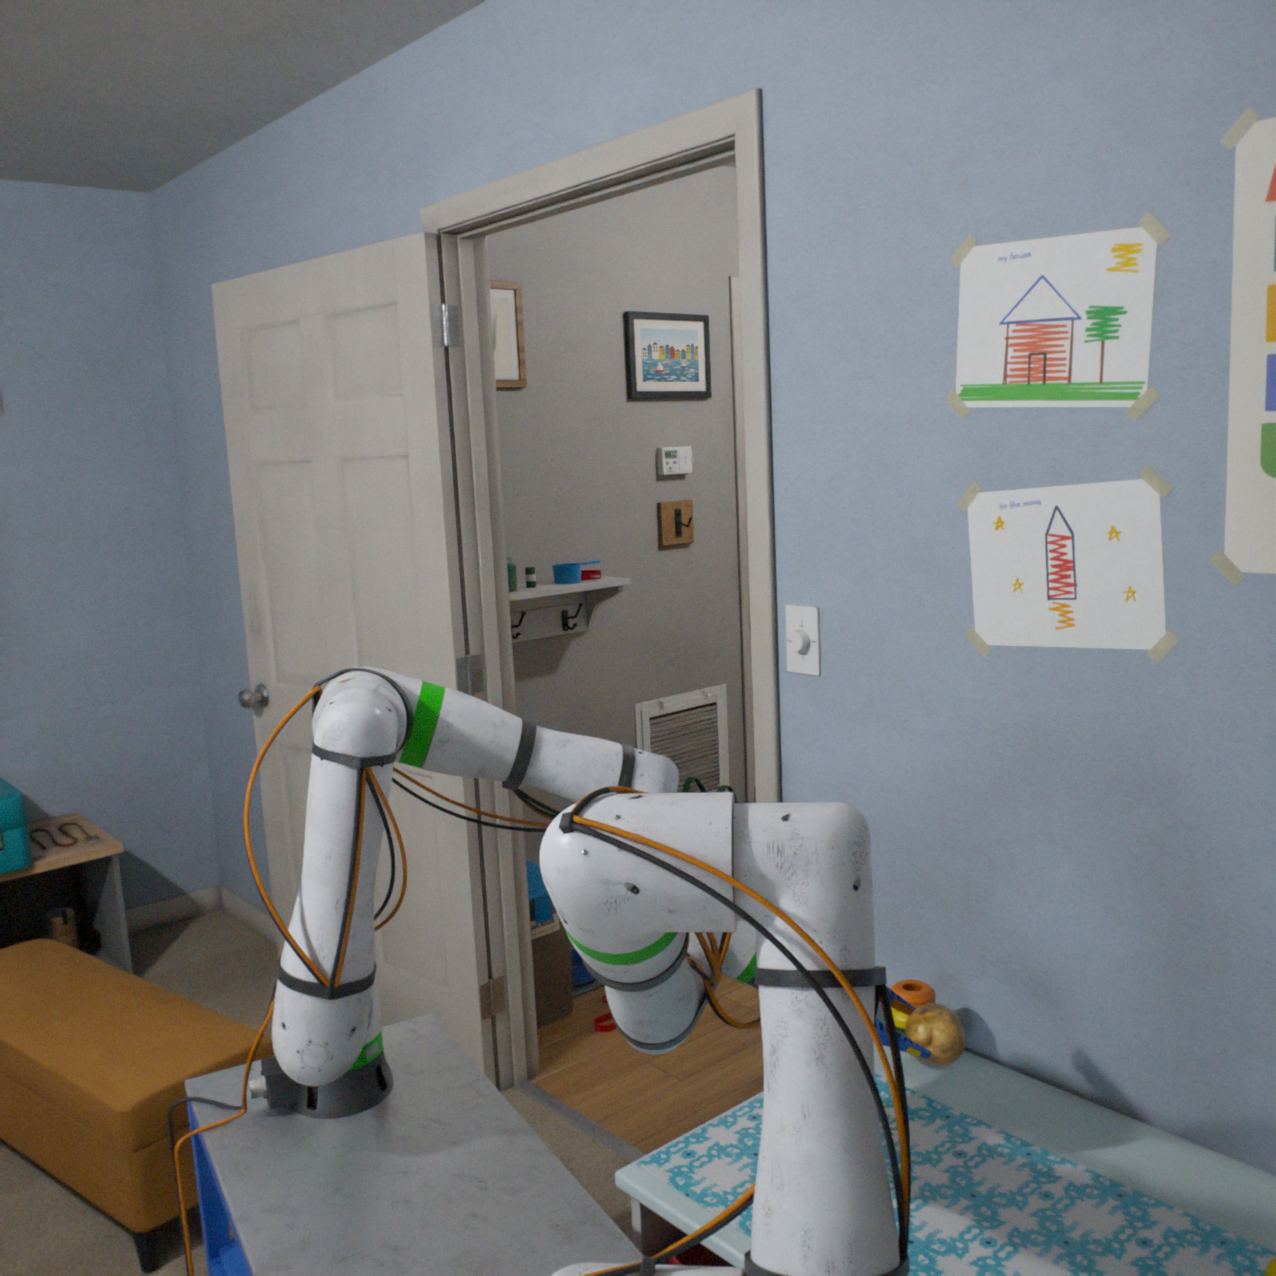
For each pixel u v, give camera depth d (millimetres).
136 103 2917
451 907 2871
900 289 1728
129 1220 2292
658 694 3916
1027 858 1699
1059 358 1556
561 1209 1498
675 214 3774
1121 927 1602
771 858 1024
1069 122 1501
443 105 2535
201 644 4058
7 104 2869
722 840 1025
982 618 1700
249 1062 1688
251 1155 1646
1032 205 1555
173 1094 2309
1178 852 1527
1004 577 1664
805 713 1987
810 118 1808
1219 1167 1489
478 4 2390
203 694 4110
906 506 1774
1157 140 1422
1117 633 1548
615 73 2119
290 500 3069
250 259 3354
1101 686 1576
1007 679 1684
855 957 1011
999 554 1665
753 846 1029
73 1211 2525
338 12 2394
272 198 3199
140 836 4038
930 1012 1485
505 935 2886
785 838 1029
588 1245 1427
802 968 983
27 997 2683
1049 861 1673
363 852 1532
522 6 2290
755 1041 3123
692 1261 1587
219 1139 1689
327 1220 1496
